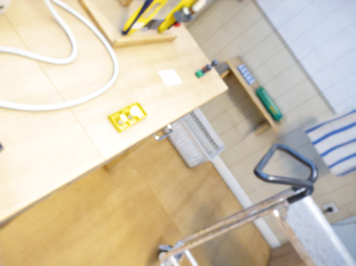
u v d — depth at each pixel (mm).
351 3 2091
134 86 994
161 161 2363
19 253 1370
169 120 1035
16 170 589
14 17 783
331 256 1320
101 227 1719
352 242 2515
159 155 2382
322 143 1996
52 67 787
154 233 1961
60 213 1595
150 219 1996
